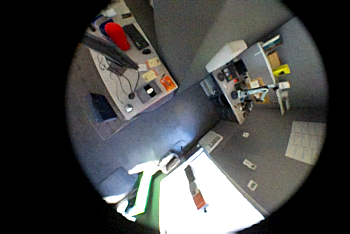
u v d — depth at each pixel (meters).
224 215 2.207
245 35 0.386
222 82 1.273
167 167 1.366
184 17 0.230
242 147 0.992
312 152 0.373
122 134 1.189
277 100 1.084
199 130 1.849
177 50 0.430
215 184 1.957
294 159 0.457
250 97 1.549
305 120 0.624
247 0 0.119
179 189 1.518
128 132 1.240
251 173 0.630
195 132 1.804
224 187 2.226
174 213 1.362
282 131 0.769
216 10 0.146
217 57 0.489
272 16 0.247
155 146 1.426
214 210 2.001
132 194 0.761
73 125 0.767
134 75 0.645
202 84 1.840
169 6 0.234
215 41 0.290
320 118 0.486
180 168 1.297
